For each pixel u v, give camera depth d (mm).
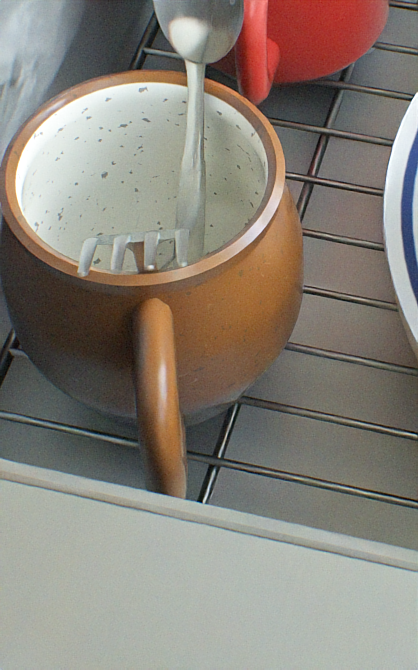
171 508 314
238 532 311
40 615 300
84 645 296
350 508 530
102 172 536
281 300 491
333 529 526
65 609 301
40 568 306
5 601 302
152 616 300
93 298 463
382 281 587
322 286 585
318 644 296
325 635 297
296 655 295
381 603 301
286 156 623
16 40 538
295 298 504
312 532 311
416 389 559
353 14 597
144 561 307
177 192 550
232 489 535
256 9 536
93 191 541
